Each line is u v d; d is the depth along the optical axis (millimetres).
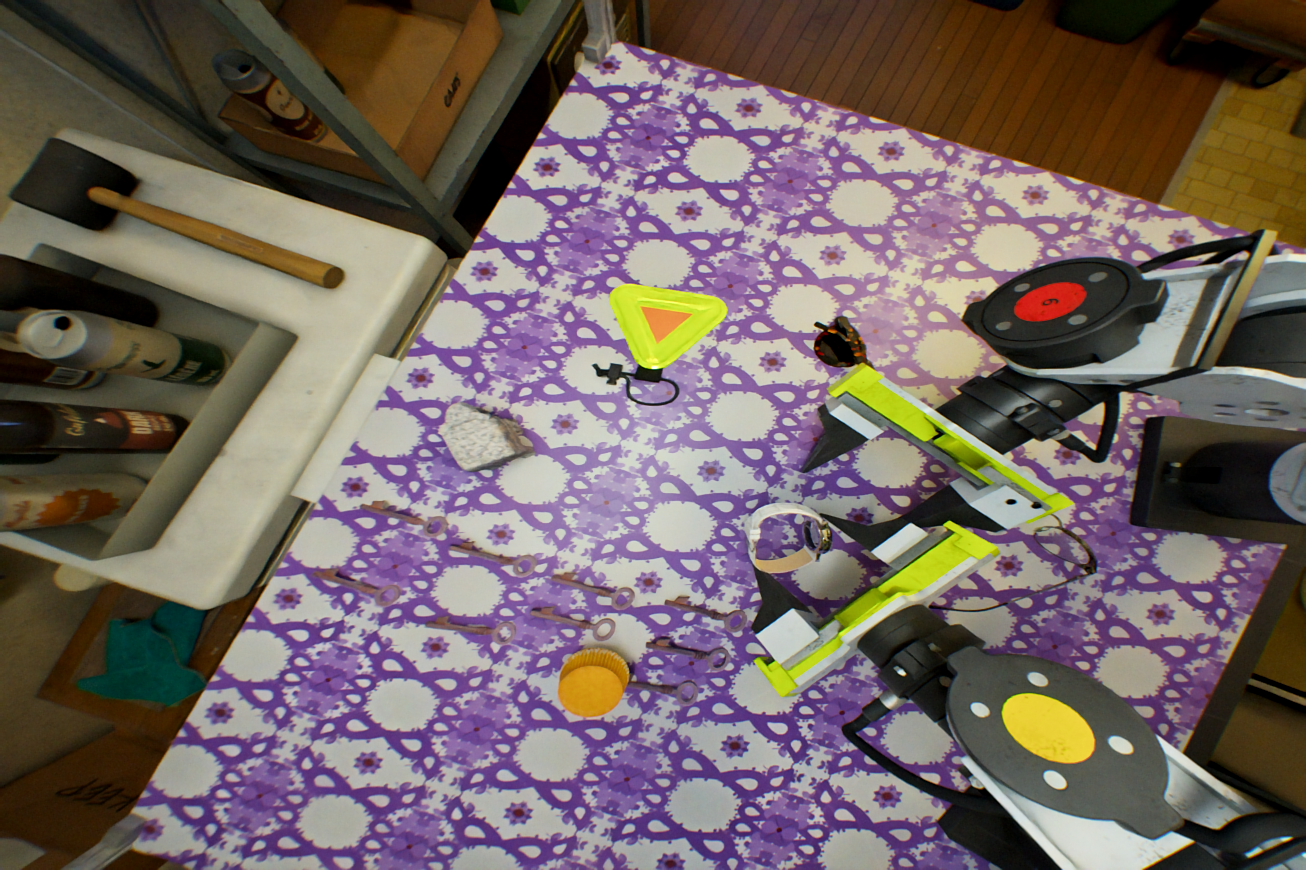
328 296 492
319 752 409
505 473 421
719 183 434
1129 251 430
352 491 421
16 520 379
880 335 427
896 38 1392
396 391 425
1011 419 252
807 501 419
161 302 490
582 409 424
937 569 274
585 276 430
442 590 416
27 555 761
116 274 492
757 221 432
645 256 431
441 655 413
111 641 862
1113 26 1341
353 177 694
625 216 433
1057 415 253
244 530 480
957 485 321
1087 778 148
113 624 864
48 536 441
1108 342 198
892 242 431
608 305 429
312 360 488
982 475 294
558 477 421
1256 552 416
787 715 410
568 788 407
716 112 438
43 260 453
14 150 539
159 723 860
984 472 284
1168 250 430
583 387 425
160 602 868
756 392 424
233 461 483
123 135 614
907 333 427
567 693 356
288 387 487
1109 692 162
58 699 862
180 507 478
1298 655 1039
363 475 421
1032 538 417
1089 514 418
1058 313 202
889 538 291
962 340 426
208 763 409
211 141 669
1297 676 1024
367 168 650
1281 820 136
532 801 407
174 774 409
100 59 547
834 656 278
